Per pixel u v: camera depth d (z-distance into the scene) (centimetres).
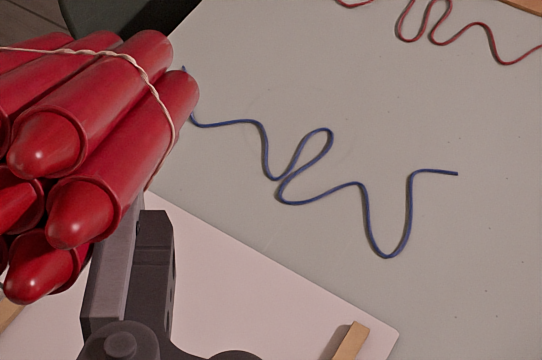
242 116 50.1
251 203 46.3
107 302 13.2
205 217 45.5
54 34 20.9
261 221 45.6
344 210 46.5
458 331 42.5
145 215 15.5
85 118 13.3
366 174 48.1
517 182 48.5
